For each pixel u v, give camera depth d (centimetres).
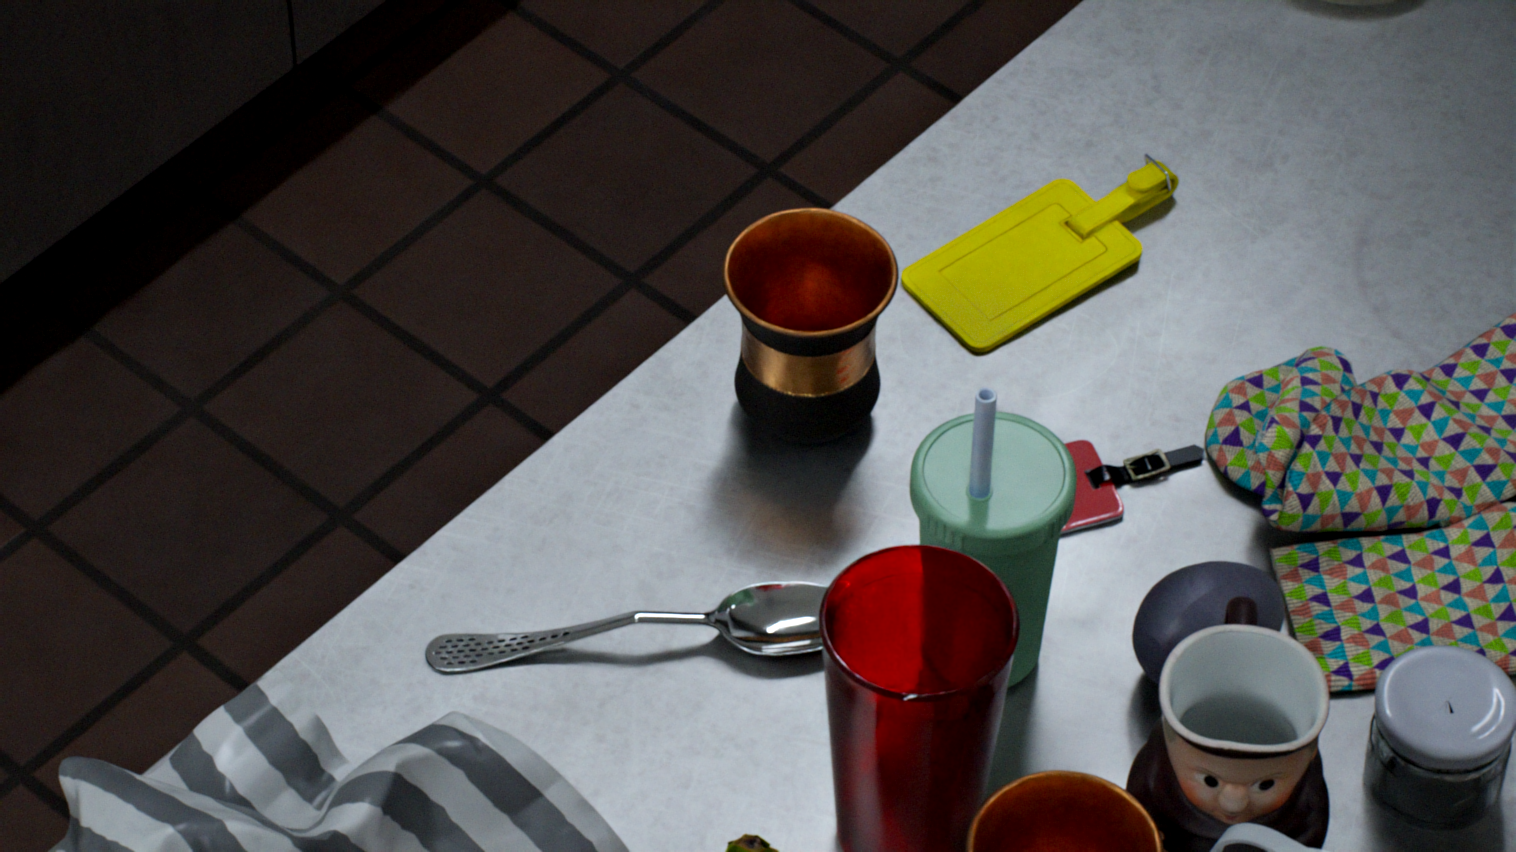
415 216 353.9
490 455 337.6
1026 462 200.8
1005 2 369.0
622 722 207.6
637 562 213.8
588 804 199.2
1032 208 227.8
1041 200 228.1
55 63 322.4
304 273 350.0
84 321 347.0
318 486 335.8
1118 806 192.9
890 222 228.2
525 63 365.0
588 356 344.0
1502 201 228.6
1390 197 228.9
